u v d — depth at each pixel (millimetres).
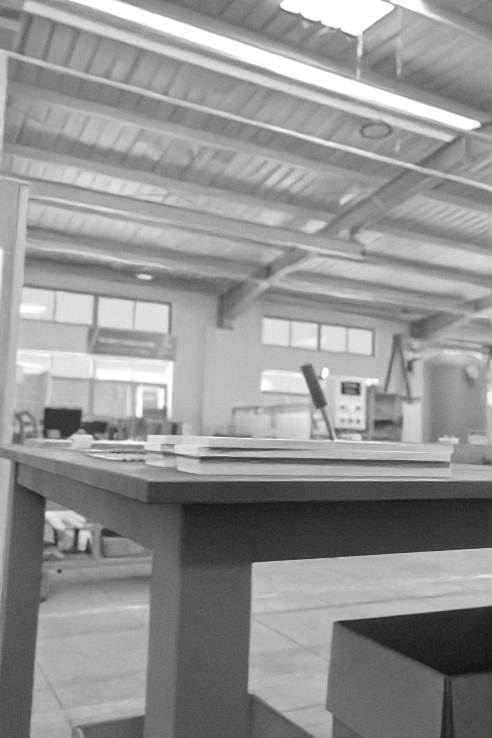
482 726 953
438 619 1313
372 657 1095
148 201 9733
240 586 490
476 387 5452
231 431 14755
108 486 501
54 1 4718
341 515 541
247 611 491
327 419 1081
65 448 1028
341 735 1168
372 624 1247
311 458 534
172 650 468
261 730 1261
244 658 487
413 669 1005
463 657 1332
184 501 432
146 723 502
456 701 941
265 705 1259
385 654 1068
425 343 13375
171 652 469
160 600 496
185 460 526
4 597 1172
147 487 423
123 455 773
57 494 873
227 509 490
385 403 10548
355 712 1113
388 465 563
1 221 3079
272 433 13951
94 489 709
